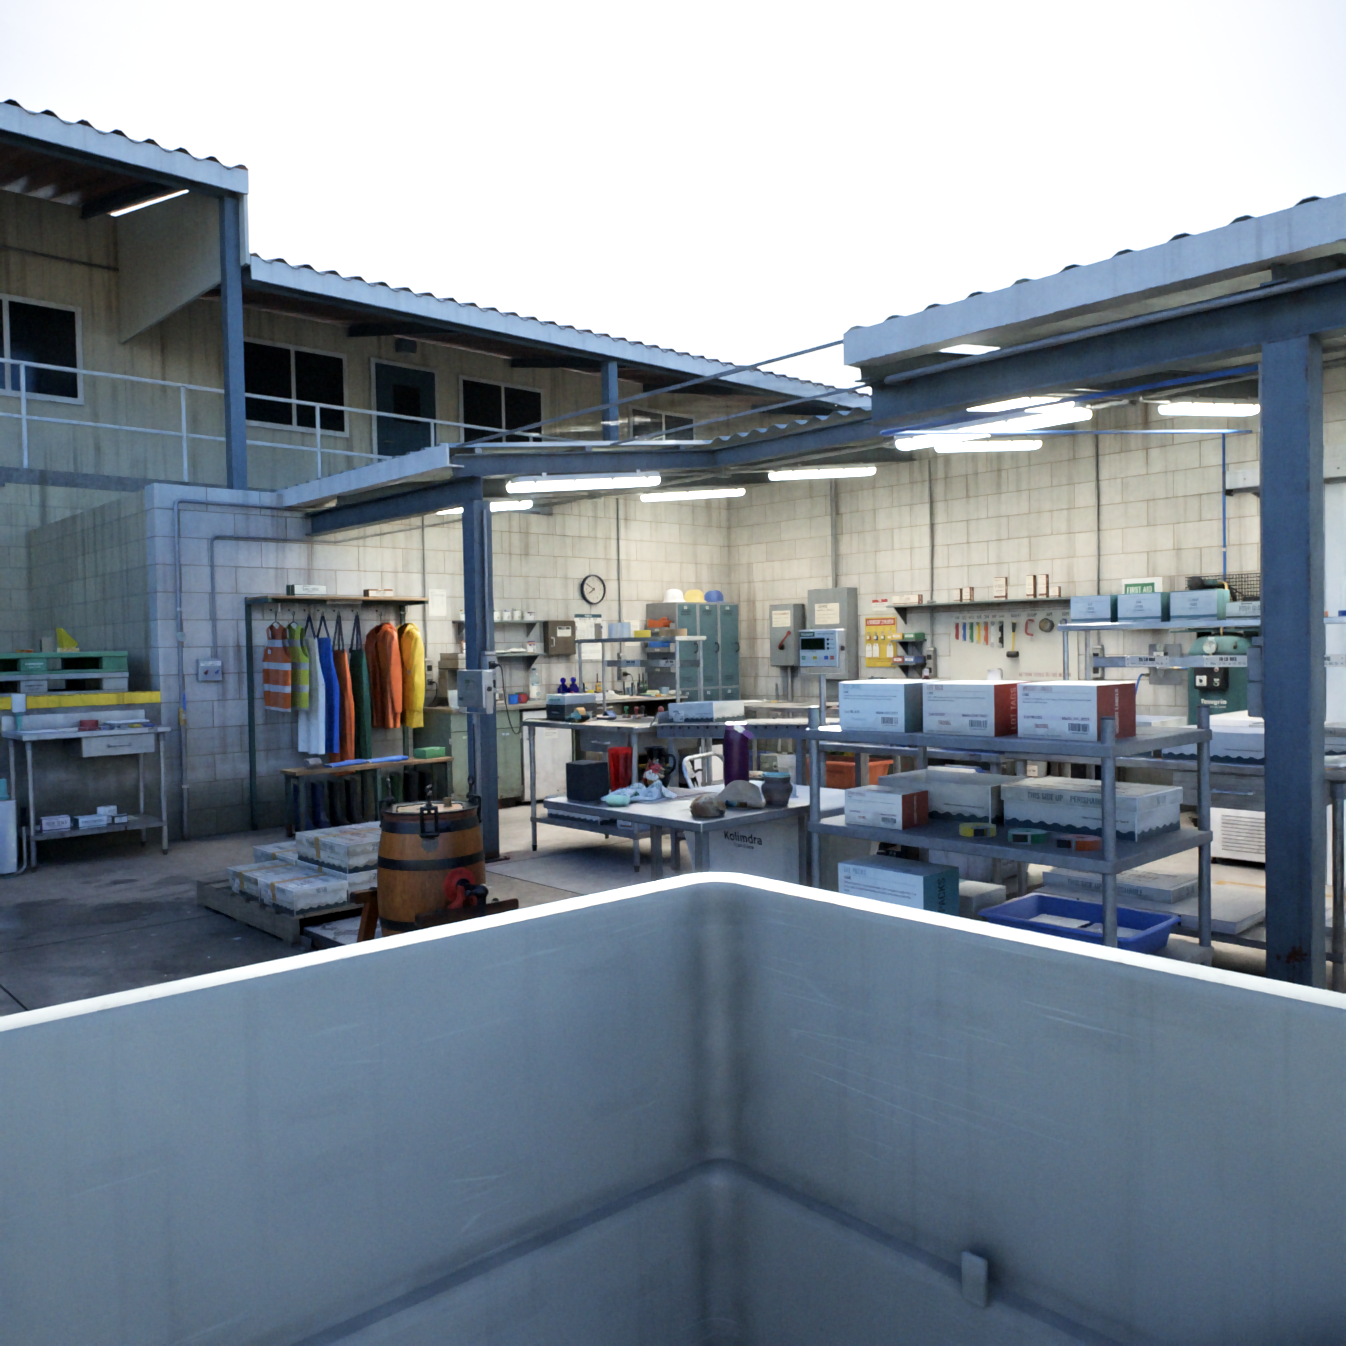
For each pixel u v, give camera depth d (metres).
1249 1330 0.805
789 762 8.582
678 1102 1.179
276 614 8.358
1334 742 4.216
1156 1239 0.856
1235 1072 0.808
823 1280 1.082
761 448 8.151
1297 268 3.586
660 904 1.163
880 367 4.708
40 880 6.755
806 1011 1.121
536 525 10.345
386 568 9.297
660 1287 1.129
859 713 3.207
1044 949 0.923
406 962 0.967
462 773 9.094
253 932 5.387
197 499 8.174
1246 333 3.663
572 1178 1.086
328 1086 0.919
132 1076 0.818
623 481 7.837
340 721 8.698
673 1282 1.141
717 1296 1.175
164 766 7.537
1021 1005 0.938
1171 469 8.579
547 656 10.438
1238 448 8.215
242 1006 0.872
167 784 8.104
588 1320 1.068
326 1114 0.918
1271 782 3.588
